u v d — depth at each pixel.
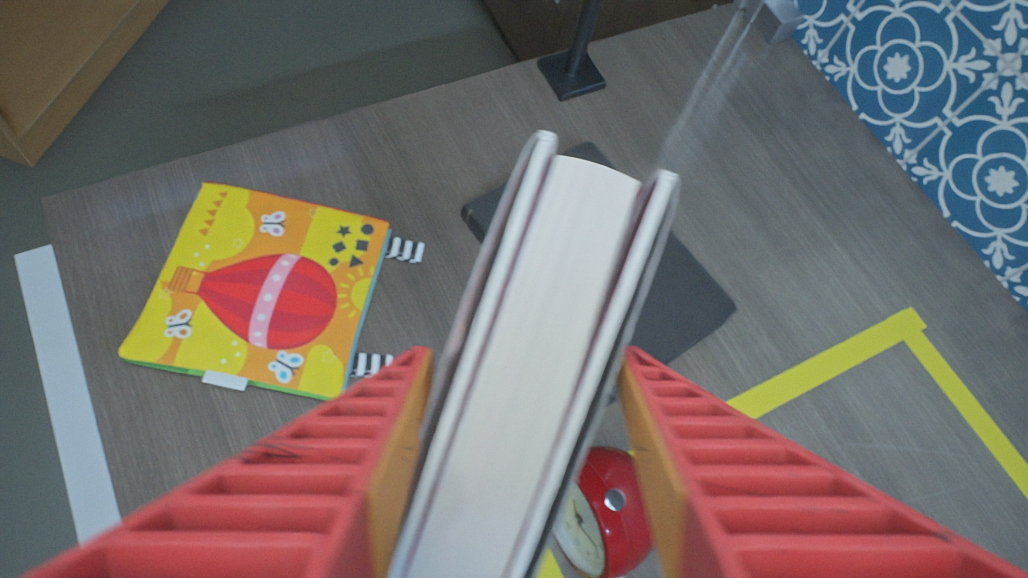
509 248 0.152
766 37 0.841
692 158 0.742
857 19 0.762
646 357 0.162
